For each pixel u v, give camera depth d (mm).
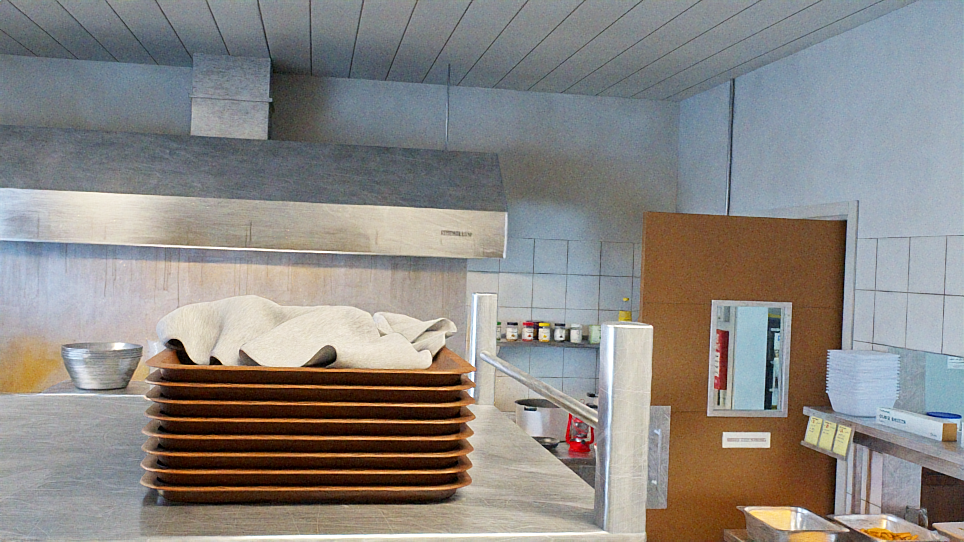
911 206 3388
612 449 819
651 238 3661
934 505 5169
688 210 5416
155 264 5113
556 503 911
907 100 3433
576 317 5515
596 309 5534
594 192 5520
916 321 3336
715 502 3724
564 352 5507
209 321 996
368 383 882
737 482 3738
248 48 4598
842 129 3852
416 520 832
